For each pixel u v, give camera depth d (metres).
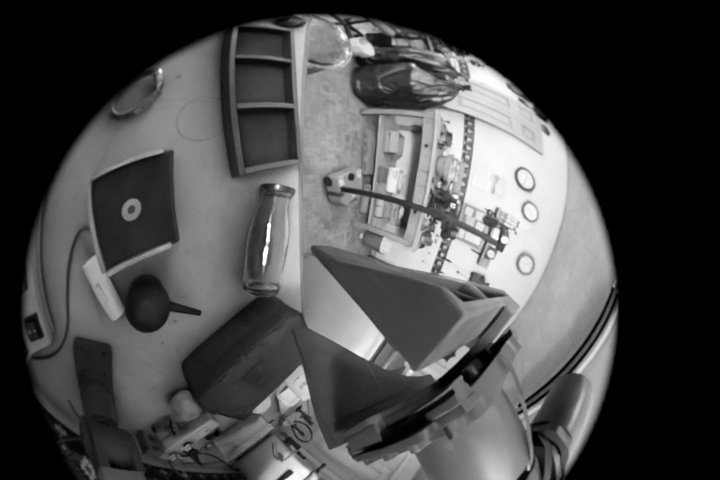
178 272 0.190
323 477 1.510
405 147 1.431
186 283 0.207
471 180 1.162
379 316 0.053
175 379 0.250
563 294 0.530
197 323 0.248
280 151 0.191
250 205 0.220
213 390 0.225
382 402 0.108
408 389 0.119
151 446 0.191
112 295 0.112
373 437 0.058
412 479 1.389
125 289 0.137
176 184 0.131
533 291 1.116
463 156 1.053
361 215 1.965
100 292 0.094
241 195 0.202
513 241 1.129
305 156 1.052
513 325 1.426
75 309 0.076
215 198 0.178
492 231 1.180
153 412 0.224
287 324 0.286
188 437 0.286
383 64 0.416
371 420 0.060
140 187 0.072
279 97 0.126
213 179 0.161
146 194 0.080
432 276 0.079
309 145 1.008
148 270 0.155
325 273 1.373
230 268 0.251
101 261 0.068
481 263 1.449
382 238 2.075
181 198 0.146
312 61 0.176
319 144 1.052
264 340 0.264
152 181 0.078
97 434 0.052
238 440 0.429
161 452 0.207
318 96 0.723
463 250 1.660
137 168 0.060
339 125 1.026
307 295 1.258
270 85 0.104
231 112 0.101
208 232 0.197
